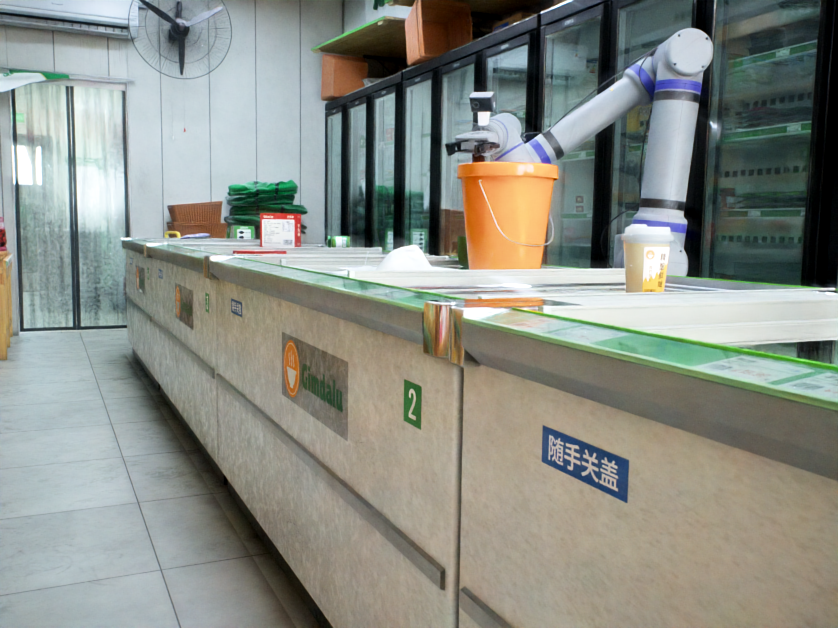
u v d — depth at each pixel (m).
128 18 6.680
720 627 0.736
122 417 4.036
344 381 1.645
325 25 7.682
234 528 2.585
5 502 2.803
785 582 0.670
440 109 5.440
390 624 1.454
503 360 1.018
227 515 2.699
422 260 1.998
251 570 2.274
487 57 4.858
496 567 1.101
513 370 1.026
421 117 6.032
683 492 0.772
